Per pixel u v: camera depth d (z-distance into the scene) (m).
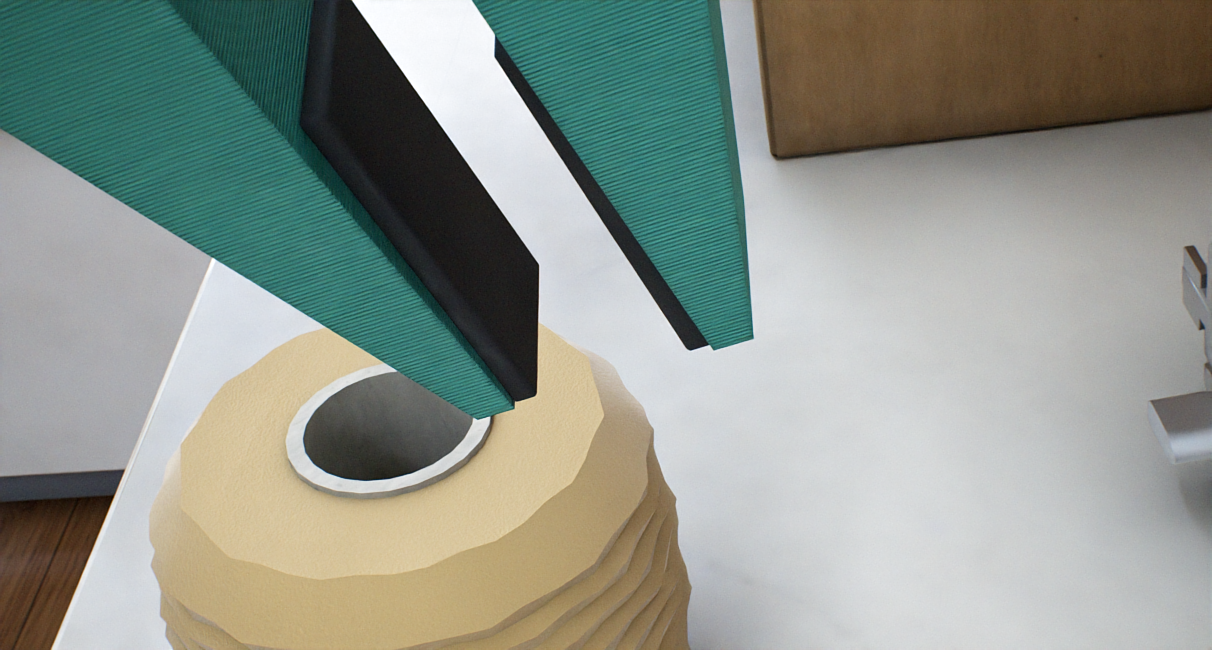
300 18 0.143
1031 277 0.372
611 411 0.268
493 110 0.447
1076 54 0.399
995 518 0.324
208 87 0.131
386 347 0.153
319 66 0.140
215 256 0.144
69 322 1.663
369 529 0.253
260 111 0.133
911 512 0.328
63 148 0.135
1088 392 0.345
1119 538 0.317
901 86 0.404
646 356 0.369
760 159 0.416
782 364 0.362
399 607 0.246
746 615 0.315
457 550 0.248
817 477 0.337
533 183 0.421
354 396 0.277
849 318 0.370
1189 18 0.394
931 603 0.311
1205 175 0.390
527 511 0.252
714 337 0.153
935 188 0.399
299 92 0.139
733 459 0.344
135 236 1.608
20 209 1.602
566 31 0.128
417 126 0.152
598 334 0.377
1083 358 0.352
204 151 0.136
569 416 0.265
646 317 0.379
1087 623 0.304
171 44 0.128
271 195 0.139
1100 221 0.383
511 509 0.253
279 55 0.138
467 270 0.153
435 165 0.153
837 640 0.308
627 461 0.263
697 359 0.367
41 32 0.127
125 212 1.596
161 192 0.139
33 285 1.644
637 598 0.263
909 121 0.408
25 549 1.783
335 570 0.248
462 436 0.279
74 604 0.338
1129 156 0.398
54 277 1.638
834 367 0.360
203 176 0.138
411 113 0.151
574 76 0.132
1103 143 0.403
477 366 0.155
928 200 0.396
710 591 0.320
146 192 0.139
